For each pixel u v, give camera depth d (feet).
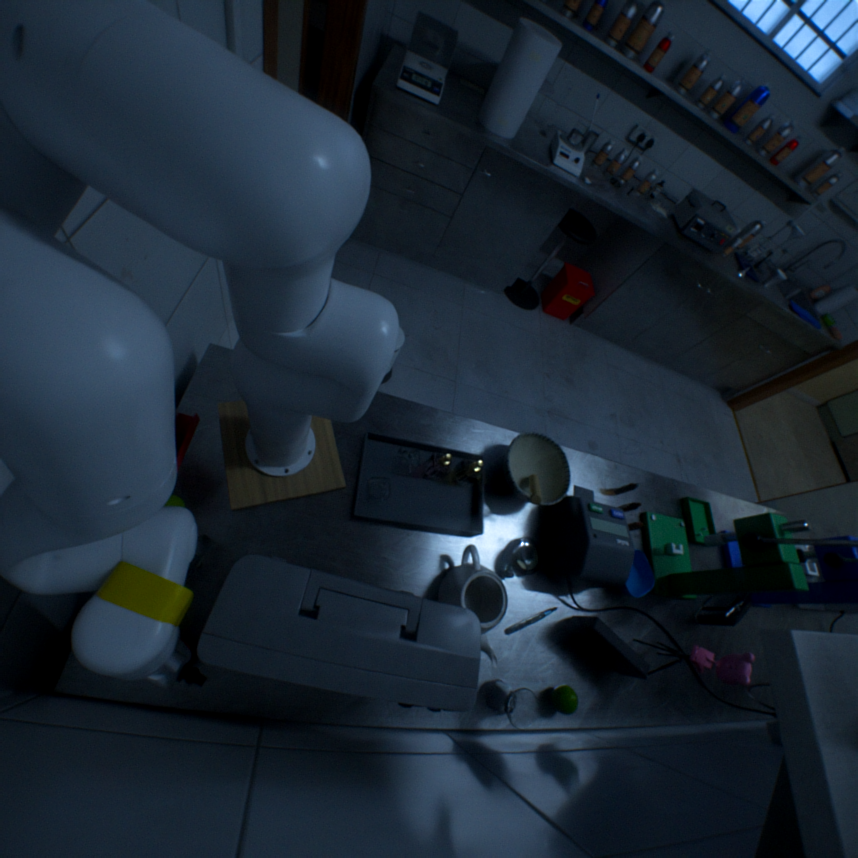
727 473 8.648
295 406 1.383
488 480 2.641
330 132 0.448
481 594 2.256
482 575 2.063
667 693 2.420
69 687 1.426
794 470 10.010
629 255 7.139
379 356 1.087
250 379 1.291
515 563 2.402
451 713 1.925
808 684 0.795
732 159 6.317
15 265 0.397
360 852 0.833
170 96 0.373
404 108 4.945
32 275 0.401
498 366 7.253
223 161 0.396
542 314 8.471
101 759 1.023
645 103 5.814
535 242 6.645
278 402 1.366
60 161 0.455
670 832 1.041
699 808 1.203
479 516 2.431
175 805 0.887
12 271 0.392
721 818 1.137
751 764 1.664
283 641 1.187
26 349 0.379
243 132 0.391
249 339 1.029
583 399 7.756
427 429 2.640
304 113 0.427
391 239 6.992
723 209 6.115
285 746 1.394
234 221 0.442
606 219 7.821
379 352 1.079
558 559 2.441
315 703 1.736
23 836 0.670
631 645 2.484
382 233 6.892
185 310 2.123
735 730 2.286
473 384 6.837
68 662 1.460
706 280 6.739
